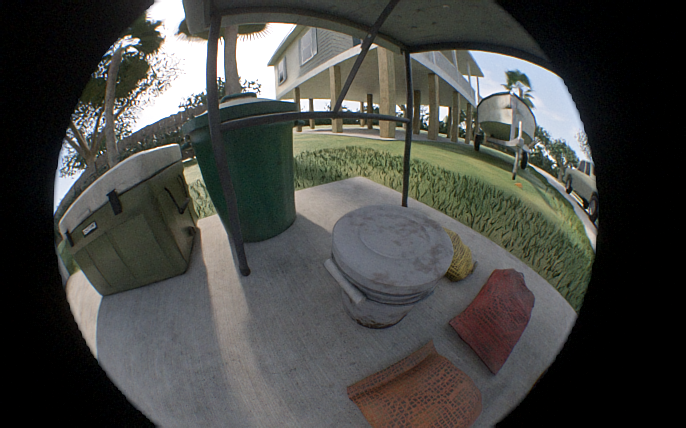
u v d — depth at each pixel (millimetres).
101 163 1740
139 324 189
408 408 96
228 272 429
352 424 110
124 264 237
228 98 414
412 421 68
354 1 150
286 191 557
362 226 279
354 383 188
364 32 305
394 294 192
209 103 218
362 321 282
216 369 184
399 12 163
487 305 209
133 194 219
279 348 254
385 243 239
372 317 255
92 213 126
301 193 905
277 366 219
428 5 95
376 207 331
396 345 244
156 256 310
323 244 536
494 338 149
